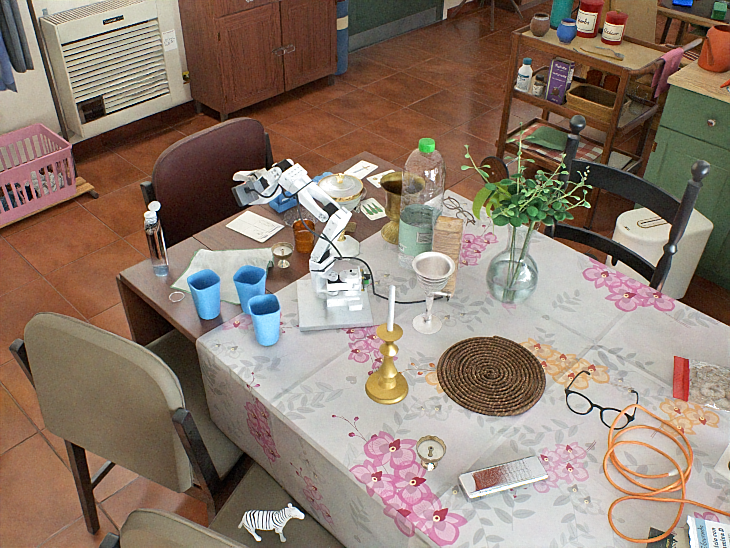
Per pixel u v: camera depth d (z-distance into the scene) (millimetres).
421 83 4416
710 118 2543
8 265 2916
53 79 3363
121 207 3269
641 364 1472
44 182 3213
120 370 1383
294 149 3722
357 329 1546
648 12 3699
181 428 1370
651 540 1133
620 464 1266
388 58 4734
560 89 3030
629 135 3910
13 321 2646
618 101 2781
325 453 1292
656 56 2887
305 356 1479
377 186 2014
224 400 1544
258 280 1571
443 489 1227
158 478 1517
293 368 1450
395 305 1610
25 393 2367
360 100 4207
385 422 1343
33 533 1958
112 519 2001
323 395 1394
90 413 1511
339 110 4097
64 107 3433
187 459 1475
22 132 3264
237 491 1563
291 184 1435
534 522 1178
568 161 1954
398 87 4363
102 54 3330
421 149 1531
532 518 1184
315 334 1531
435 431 1328
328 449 1288
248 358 1468
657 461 1278
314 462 1343
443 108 4138
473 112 4103
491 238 1821
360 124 3960
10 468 2128
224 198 2236
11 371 2445
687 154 2676
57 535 1956
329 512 1404
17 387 2387
